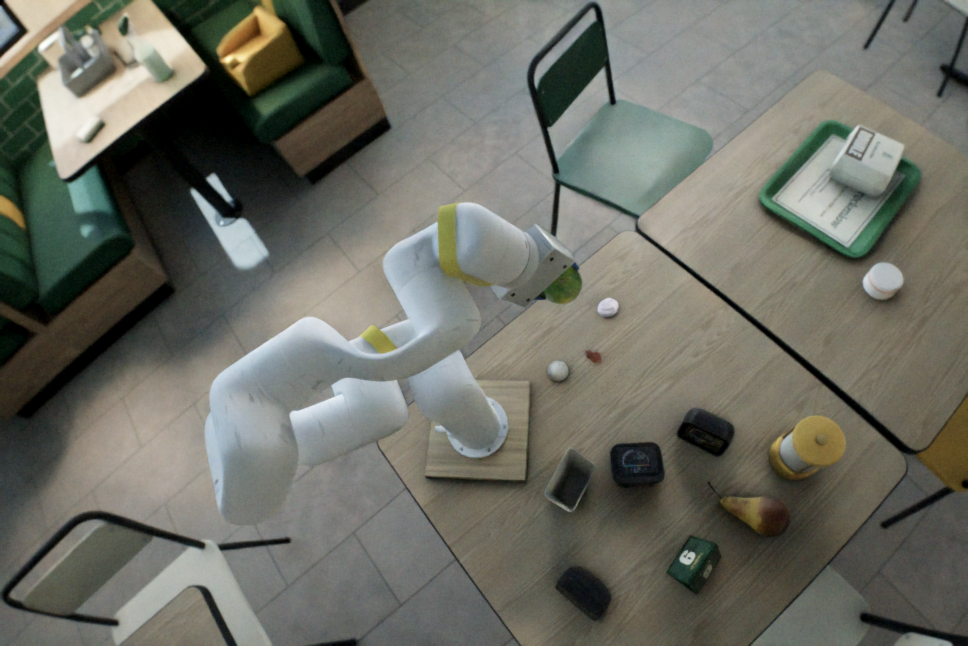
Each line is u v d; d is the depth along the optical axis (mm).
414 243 560
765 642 1036
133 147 2821
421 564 1672
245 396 560
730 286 1079
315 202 2448
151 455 2032
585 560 911
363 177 2457
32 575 1898
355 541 1741
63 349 2136
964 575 1343
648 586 874
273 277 2300
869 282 993
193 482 1945
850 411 928
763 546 864
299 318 2177
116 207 2119
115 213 2075
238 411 549
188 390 2131
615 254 1162
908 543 1421
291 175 2562
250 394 561
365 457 1863
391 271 571
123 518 1120
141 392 2175
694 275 1114
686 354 1035
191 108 2901
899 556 1412
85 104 1938
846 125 1198
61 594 1111
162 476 1982
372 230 2306
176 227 2575
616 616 863
